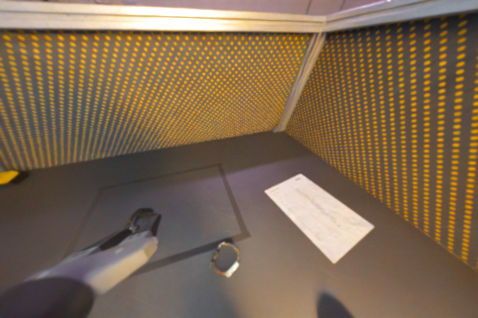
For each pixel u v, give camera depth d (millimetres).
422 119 290
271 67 476
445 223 311
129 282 285
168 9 277
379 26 302
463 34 219
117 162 602
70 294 76
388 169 379
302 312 248
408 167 338
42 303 68
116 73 369
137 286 280
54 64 321
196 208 418
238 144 702
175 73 409
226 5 1625
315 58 461
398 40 284
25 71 318
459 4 198
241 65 442
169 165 580
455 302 255
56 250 334
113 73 367
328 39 410
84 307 78
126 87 405
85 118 451
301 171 538
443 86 252
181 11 284
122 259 100
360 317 242
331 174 522
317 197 441
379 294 265
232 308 254
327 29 373
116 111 459
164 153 650
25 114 393
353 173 483
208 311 251
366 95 368
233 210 410
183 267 303
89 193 470
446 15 221
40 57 305
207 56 393
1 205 438
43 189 487
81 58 325
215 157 618
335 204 420
